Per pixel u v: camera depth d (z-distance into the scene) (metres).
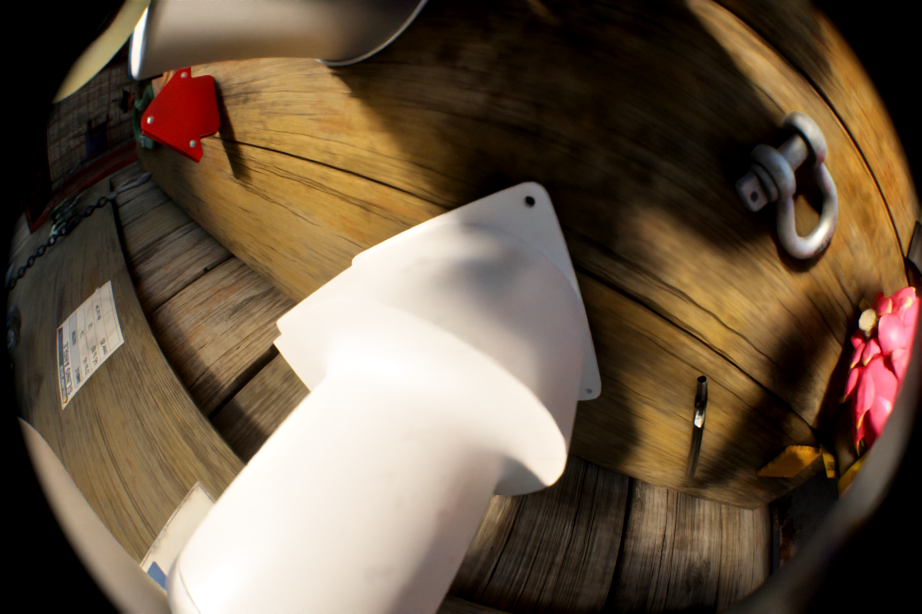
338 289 0.092
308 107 0.124
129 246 0.224
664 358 0.127
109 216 0.203
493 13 0.071
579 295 0.125
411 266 0.090
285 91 0.122
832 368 0.066
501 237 0.116
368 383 0.078
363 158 0.133
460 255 0.097
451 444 0.072
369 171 0.136
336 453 0.059
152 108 0.083
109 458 0.057
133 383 0.109
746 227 0.076
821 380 0.074
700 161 0.074
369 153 0.130
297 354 0.121
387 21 0.075
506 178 0.113
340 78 0.108
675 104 0.067
